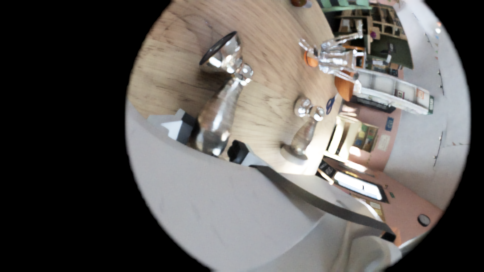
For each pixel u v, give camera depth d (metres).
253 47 0.088
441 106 0.992
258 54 0.096
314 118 0.164
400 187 1.670
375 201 1.154
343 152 0.835
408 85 0.602
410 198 1.017
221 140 0.060
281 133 0.171
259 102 0.119
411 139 2.170
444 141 0.780
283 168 0.210
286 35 0.113
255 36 0.083
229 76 0.068
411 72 2.370
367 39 1.294
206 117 0.052
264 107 0.128
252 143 0.127
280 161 0.193
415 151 1.864
